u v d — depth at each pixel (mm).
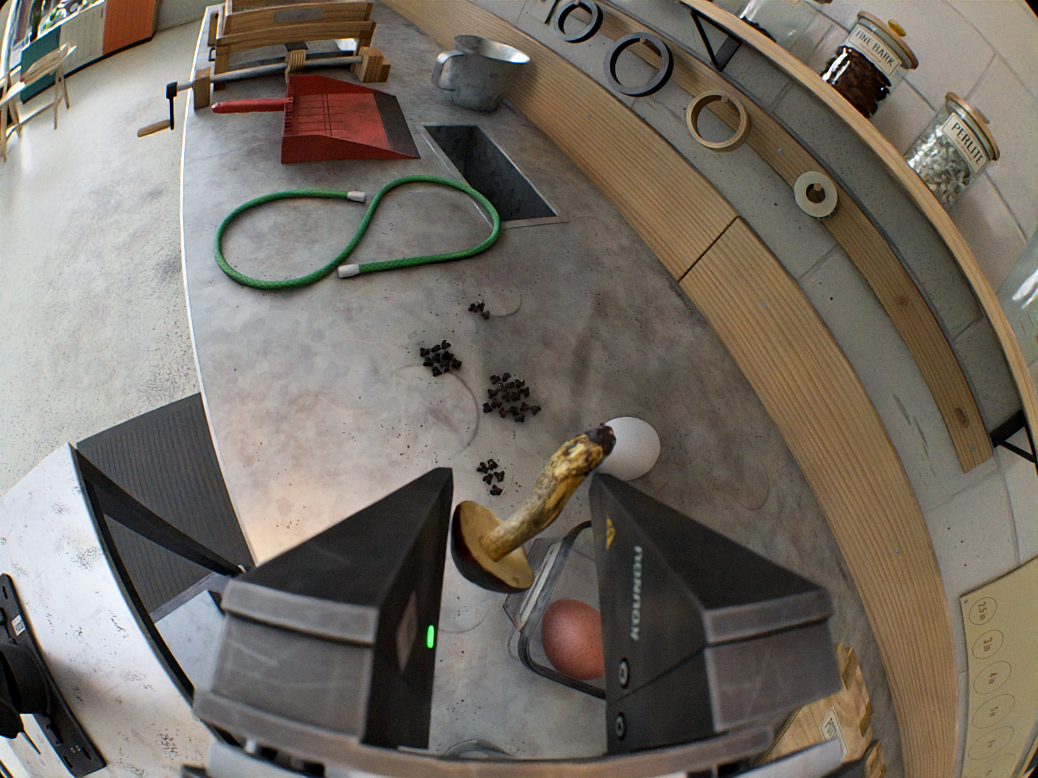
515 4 723
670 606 67
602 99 657
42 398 834
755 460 554
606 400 504
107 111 1483
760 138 477
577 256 616
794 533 519
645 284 645
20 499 178
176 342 1177
